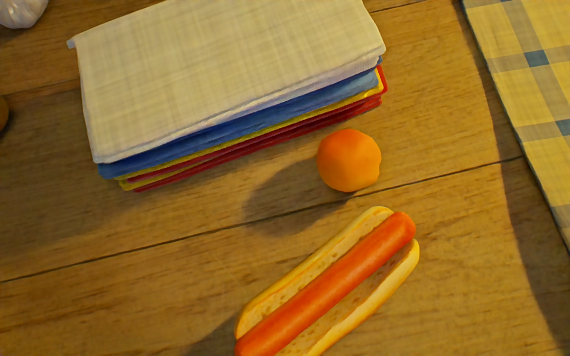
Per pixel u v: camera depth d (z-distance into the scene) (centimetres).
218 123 38.4
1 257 41.2
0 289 40.1
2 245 41.6
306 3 40.9
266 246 40.2
